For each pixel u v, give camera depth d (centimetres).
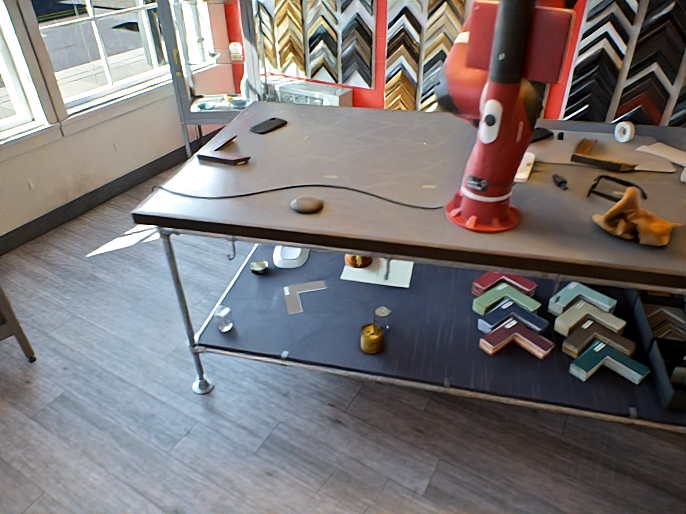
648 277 128.7
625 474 175.7
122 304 254.1
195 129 391.5
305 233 145.7
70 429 194.9
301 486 174.4
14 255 290.9
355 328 199.5
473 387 174.8
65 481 177.6
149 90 341.8
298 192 164.9
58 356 226.1
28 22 266.8
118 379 214.7
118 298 258.0
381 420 195.5
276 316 206.0
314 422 195.4
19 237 296.3
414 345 191.4
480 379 177.6
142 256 287.7
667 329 187.2
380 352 188.9
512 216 146.5
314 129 208.5
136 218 157.4
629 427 190.9
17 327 211.9
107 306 253.1
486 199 141.2
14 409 203.1
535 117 133.7
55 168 303.9
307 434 191.1
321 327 200.3
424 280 223.2
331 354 188.5
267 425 194.7
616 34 260.8
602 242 138.5
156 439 190.6
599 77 276.1
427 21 307.4
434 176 172.3
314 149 192.3
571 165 177.1
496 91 127.4
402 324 200.8
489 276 216.1
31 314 249.3
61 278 272.5
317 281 223.8
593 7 262.1
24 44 268.1
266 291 219.1
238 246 294.0
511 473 176.8
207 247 293.8
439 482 174.6
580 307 200.1
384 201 159.1
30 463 183.5
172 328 239.3
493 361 184.2
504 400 173.3
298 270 230.9
